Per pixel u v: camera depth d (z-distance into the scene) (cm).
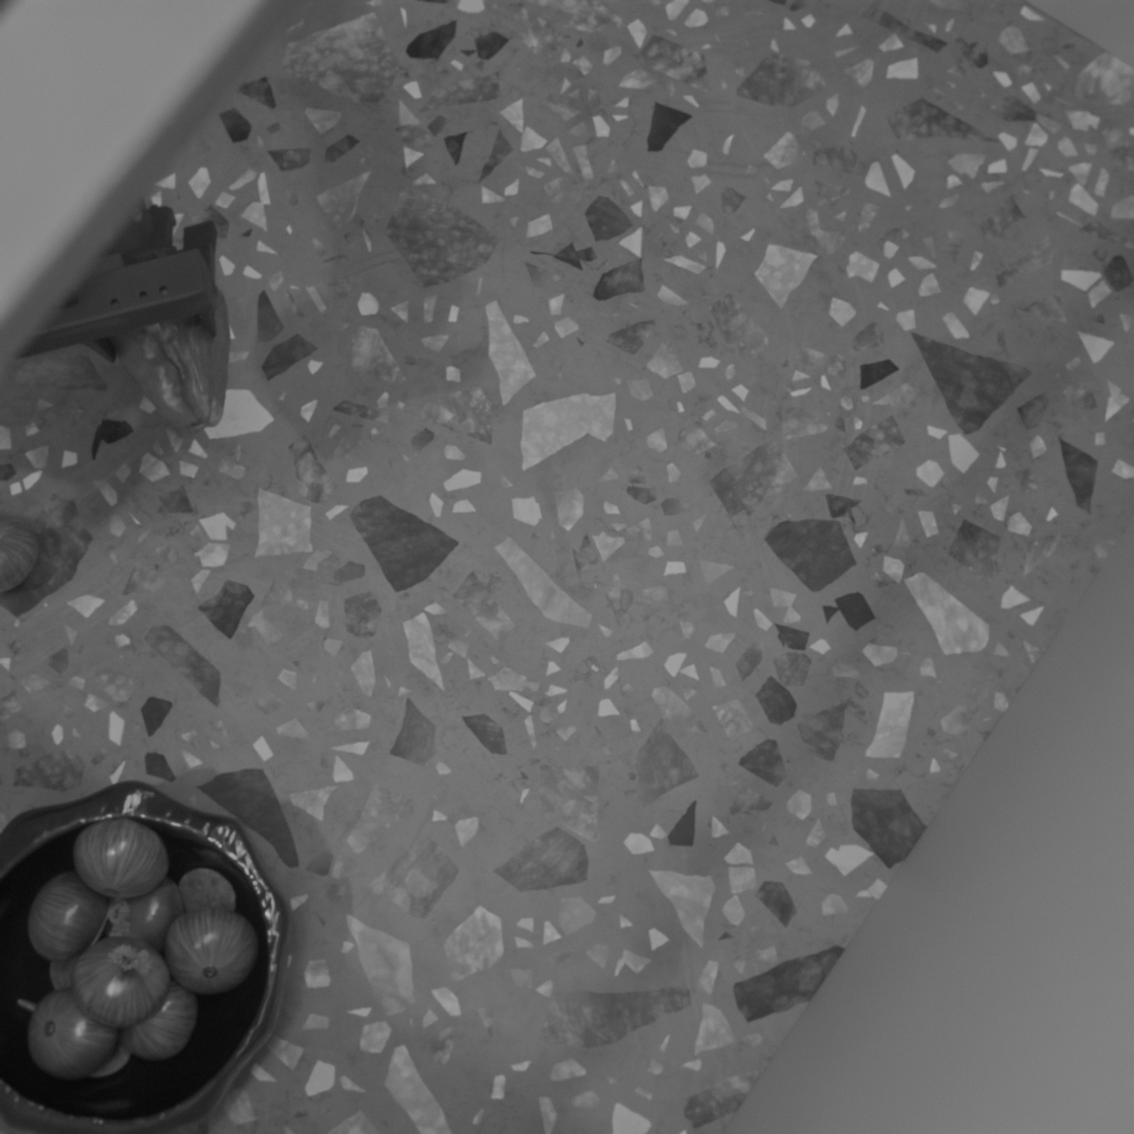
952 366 140.3
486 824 133.1
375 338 141.3
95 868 120.7
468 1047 129.7
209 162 144.7
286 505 138.5
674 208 143.4
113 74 30.4
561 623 136.3
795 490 138.3
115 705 135.3
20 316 30.1
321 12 147.4
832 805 133.1
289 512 138.4
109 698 135.4
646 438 139.3
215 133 145.2
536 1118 128.6
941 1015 88.7
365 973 130.9
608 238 142.9
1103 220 142.7
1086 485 138.1
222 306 122.1
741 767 133.8
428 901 131.9
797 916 131.4
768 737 134.2
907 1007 97.4
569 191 143.8
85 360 141.2
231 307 142.0
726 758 133.9
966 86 145.4
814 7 147.0
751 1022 129.8
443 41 146.7
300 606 136.8
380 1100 129.0
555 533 137.8
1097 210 142.9
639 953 131.0
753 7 147.1
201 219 143.6
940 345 140.7
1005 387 139.9
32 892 127.1
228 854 123.3
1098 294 141.4
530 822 133.1
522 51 146.5
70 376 140.9
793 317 141.3
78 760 134.4
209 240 113.0
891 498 138.1
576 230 143.1
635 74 145.9
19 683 135.7
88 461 139.4
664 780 133.6
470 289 142.1
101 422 140.1
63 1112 120.2
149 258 107.4
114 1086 125.2
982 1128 69.7
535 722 134.7
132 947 121.9
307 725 134.8
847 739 134.1
